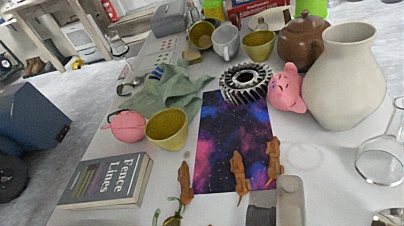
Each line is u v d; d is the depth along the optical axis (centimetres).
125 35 303.6
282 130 49.0
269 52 66.2
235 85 56.6
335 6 235.6
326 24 54.2
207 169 47.0
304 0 61.8
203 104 62.8
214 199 42.0
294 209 28.7
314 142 44.7
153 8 298.5
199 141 53.2
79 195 46.5
